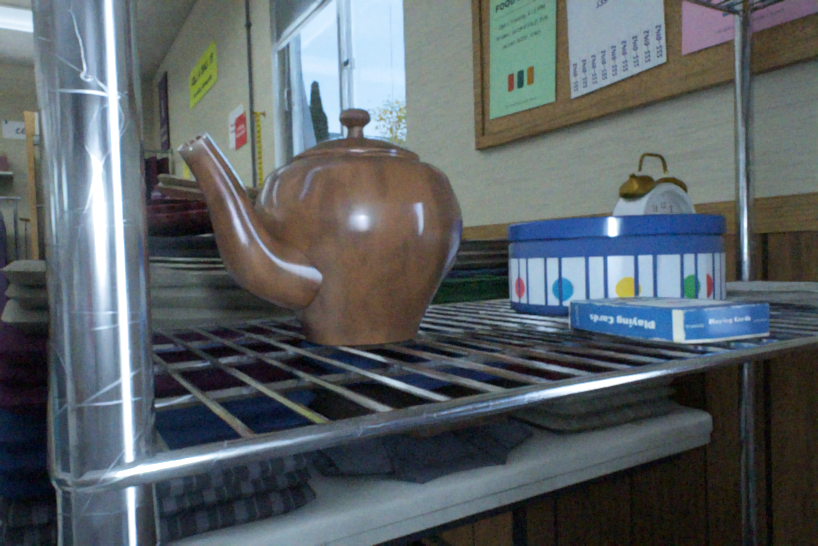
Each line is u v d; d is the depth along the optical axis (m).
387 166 0.335
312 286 0.333
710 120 0.989
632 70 1.095
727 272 0.973
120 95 0.158
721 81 0.951
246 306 0.612
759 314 0.333
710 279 0.467
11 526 0.512
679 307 0.324
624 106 1.108
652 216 0.448
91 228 0.153
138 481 0.158
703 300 0.362
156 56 5.101
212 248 0.961
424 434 0.691
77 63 0.152
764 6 0.872
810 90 0.862
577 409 0.859
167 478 0.162
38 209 5.344
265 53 2.892
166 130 5.145
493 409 0.219
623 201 0.683
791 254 0.890
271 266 0.316
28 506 0.517
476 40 1.471
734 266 0.963
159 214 0.902
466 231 1.562
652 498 1.114
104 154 0.154
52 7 0.151
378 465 0.708
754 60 0.906
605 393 0.889
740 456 0.912
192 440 0.559
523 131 1.341
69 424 0.154
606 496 1.206
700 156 1.006
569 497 1.293
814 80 0.857
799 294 0.633
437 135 1.668
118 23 0.157
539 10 1.290
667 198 0.691
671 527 1.082
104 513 0.155
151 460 0.161
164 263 0.658
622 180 1.142
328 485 0.697
